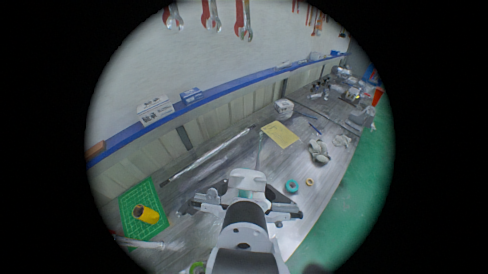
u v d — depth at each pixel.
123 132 0.398
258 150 0.458
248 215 0.129
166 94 0.460
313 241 0.989
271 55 0.701
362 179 1.338
